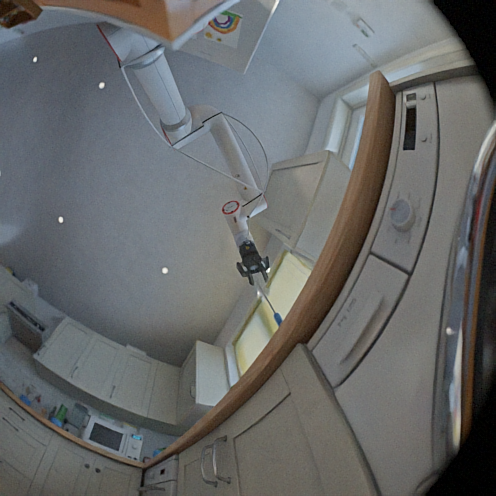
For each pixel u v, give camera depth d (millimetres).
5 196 1697
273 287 1545
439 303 82
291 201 988
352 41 521
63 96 1412
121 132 1576
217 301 2043
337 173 734
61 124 1509
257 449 254
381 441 69
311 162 854
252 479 199
